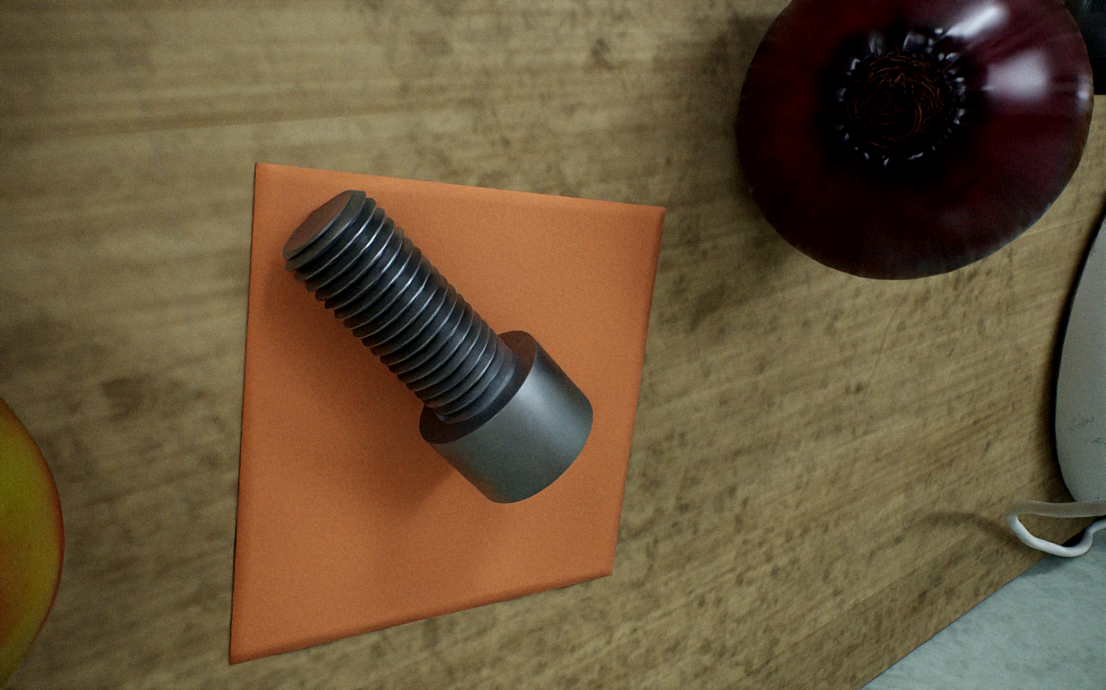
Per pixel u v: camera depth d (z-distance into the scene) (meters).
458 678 0.201
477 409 0.157
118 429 0.143
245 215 0.148
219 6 0.138
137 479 0.147
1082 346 0.342
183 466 0.151
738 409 0.240
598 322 0.200
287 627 0.170
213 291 0.147
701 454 0.235
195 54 0.137
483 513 0.193
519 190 0.180
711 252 0.219
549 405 0.158
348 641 0.180
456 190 0.170
